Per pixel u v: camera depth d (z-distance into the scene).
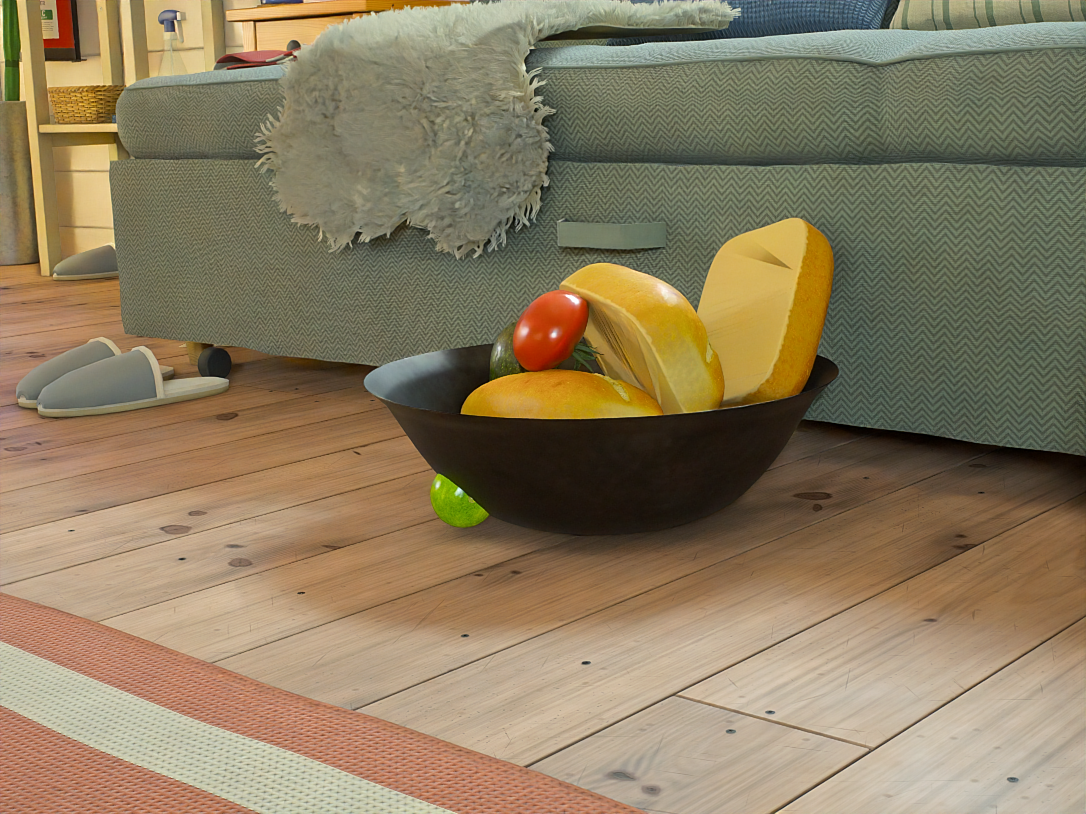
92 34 3.983
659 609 1.247
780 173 1.626
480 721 1.034
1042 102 1.429
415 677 1.115
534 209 1.816
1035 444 1.494
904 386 1.569
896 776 0.934
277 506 1.598
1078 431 1.462
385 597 1.297
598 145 1.772
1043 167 1.445
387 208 1.909
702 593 1.283
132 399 2.117
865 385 1.598
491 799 0.898
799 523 1.479
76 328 2.926
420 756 0.960
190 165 2.246
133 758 0.976
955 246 1.509
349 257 2.058
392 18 2.019
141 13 3.479
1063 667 1.099
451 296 1.953
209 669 1.117
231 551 1.443
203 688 1.082
